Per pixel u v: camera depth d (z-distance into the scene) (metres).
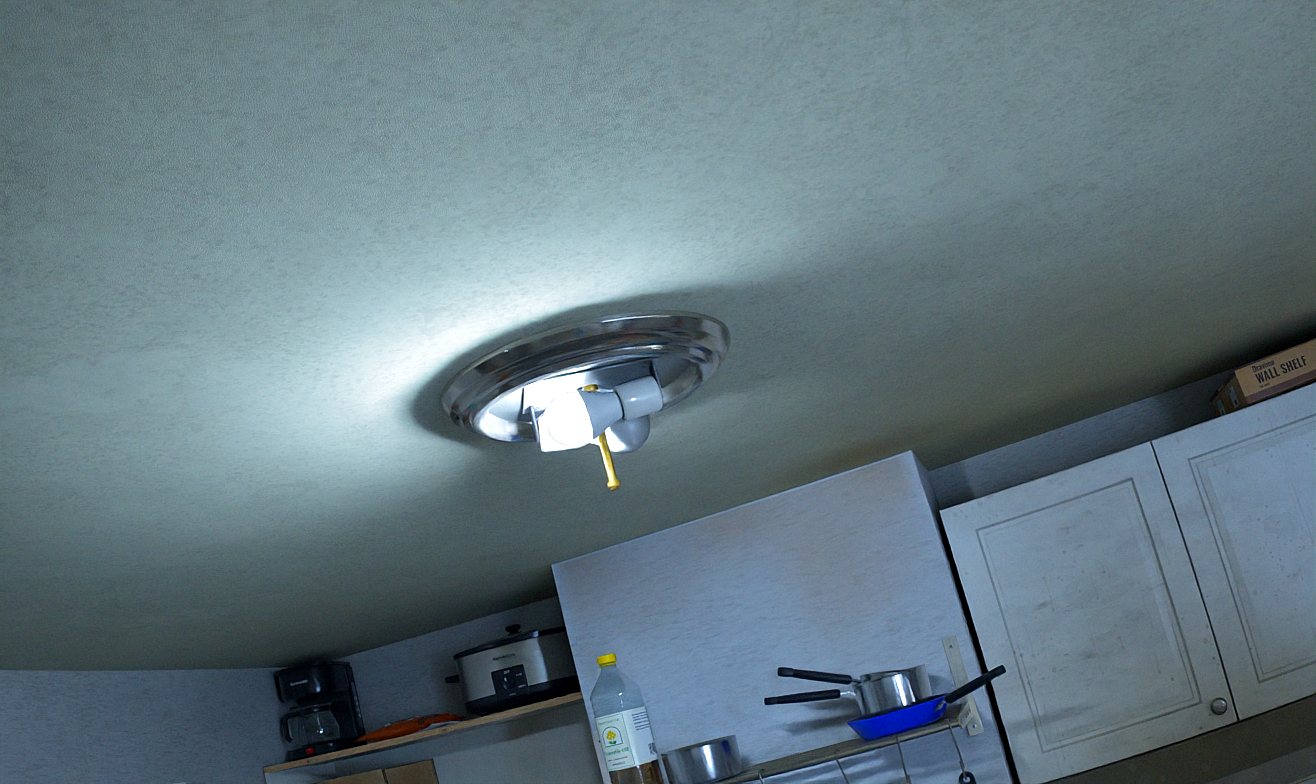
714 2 0.626
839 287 1.164
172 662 2.461
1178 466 2.067
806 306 1.196
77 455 1.031
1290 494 1.984
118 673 2.395
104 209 0.644
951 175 0.954
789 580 2.236
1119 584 2.062
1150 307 1.606
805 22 0.669
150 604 1.784
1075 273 1.336
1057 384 1.977
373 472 1.370
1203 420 2.369
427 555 1.966
